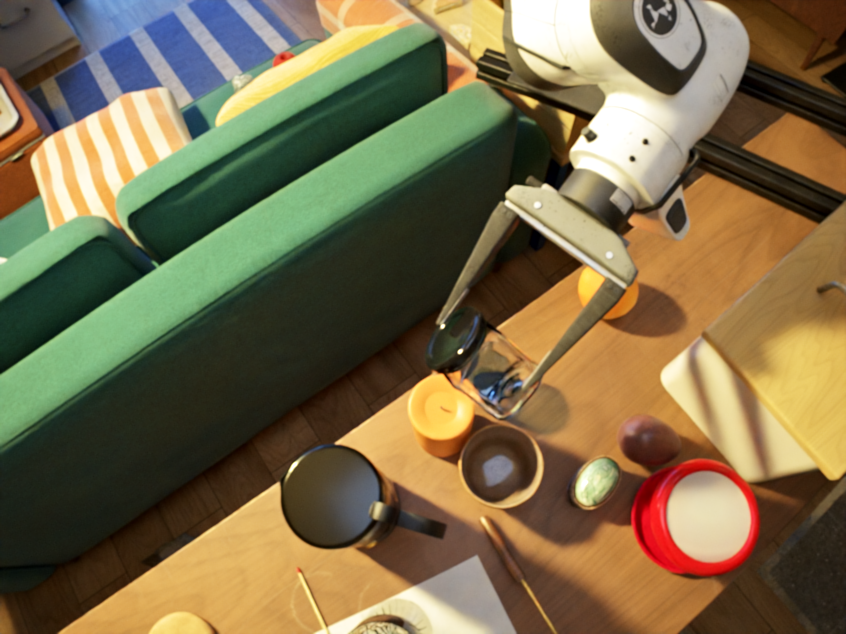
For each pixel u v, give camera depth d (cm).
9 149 145.0
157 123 112.0
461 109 89.7
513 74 81.0
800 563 123.6
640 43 36.0
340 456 45.1
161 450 102.5
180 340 79.0
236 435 120.7
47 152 113.4
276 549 60.5
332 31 136.6
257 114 82.8
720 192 76.5
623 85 40.7
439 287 126.3
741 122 179.0
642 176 40.7
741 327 51.0
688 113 40.6
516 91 84.8
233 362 93.7
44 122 165.4
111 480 97.8
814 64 189.6
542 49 43.4
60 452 80.0
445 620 56.7
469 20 140.1
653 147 40.3
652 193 41.6
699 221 74.7
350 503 43.6
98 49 212.2
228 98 136.4
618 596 56.6
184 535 127.5
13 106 150.7
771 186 73.0
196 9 216.2
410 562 59.4
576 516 60.3
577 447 63.4
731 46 39.8
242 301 81.7
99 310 78.6
